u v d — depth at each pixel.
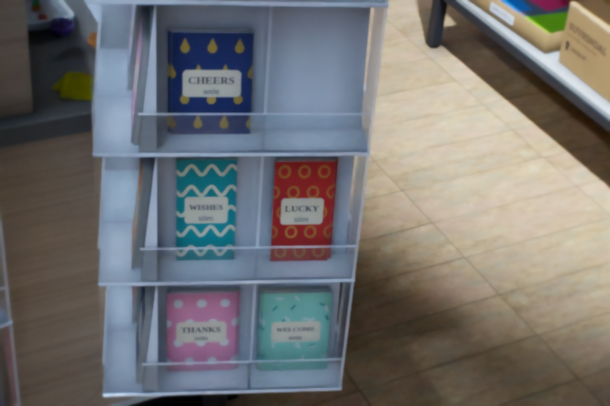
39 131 1.973
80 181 2.081
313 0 1.444
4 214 2.047
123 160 1.893
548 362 2.803
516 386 2.728
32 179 2.032
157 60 1.544
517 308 2.962
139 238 1.668
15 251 2.102
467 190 3.388
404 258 3.102
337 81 1.589
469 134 3.645
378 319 2.892
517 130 3.685
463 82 3.919
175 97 1.558
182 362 1.778
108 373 1.832
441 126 3.674
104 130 1.582
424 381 2.721
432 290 2.999
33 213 2.074
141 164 1.651
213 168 1.649
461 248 3.155
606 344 2.871
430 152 3.544
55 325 2.243
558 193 3.406
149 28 1.511
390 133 3.619
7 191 2.023
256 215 1.707
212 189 1.666
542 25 3.712
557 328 2.910
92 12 2.303
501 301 2.981
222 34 1.522
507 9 3.699
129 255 1.721
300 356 1.853
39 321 2.220
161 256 1.724
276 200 1.680
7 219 2.056
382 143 3.568
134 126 1.546
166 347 1.820
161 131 1.590
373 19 4.266
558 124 3.732
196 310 1.792
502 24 3.740
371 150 3.531
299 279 1.711
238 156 1.655
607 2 3.458
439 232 3.209
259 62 1.562
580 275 3.092
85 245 2.167
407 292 2.986
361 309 2.919
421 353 2.800
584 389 2.735
